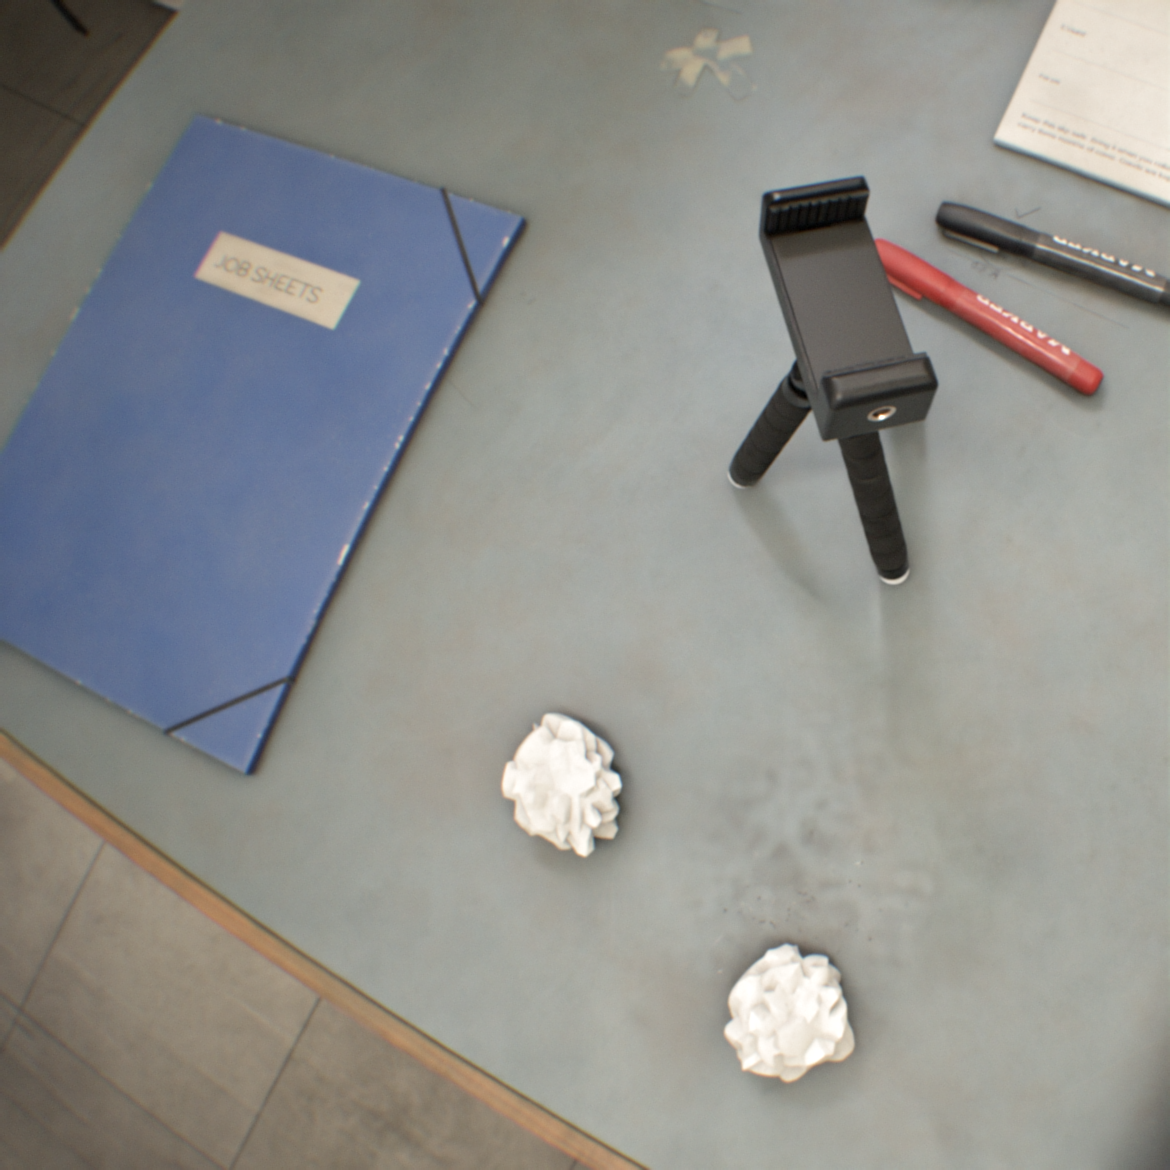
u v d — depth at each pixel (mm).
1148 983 571
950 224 646
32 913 1318
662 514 623
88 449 627
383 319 641
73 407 633
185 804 592
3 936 1311
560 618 612
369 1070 1282
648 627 611
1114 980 572
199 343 640
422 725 601
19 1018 1289
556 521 623
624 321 647
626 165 668
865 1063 565
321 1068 1282
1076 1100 560
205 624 605
